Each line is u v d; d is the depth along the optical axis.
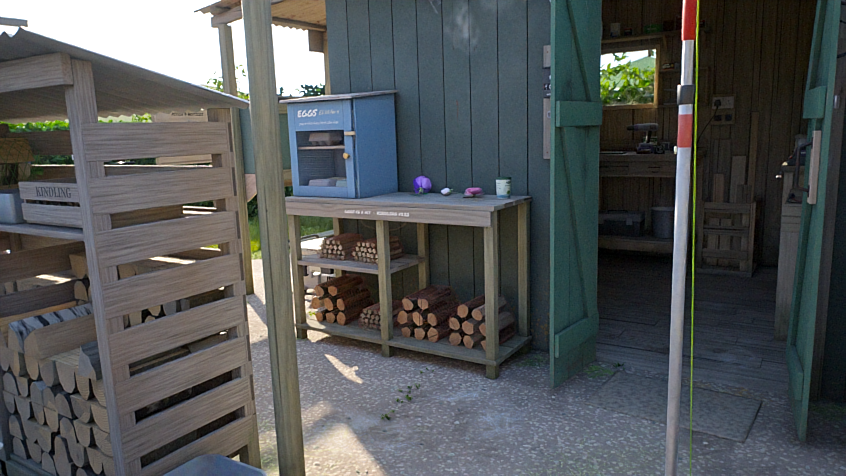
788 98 4.537
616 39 4.959
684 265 1.353
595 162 2.760
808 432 2.251
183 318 1.778
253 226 7.786
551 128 2.450
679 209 1.333
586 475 2.023
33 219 1.786
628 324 3.526
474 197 3.024
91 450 1.787
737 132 4.753
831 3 1.942
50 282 2.389
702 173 4.873
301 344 3.372
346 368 3.008
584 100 2.622
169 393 1.755
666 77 4.942
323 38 5.027
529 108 2.961
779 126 4.597
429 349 2.976
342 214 3.112
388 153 3.319
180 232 1.750
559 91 2.445
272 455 2.215
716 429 2.283
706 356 3.008
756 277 4.472
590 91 2.616
